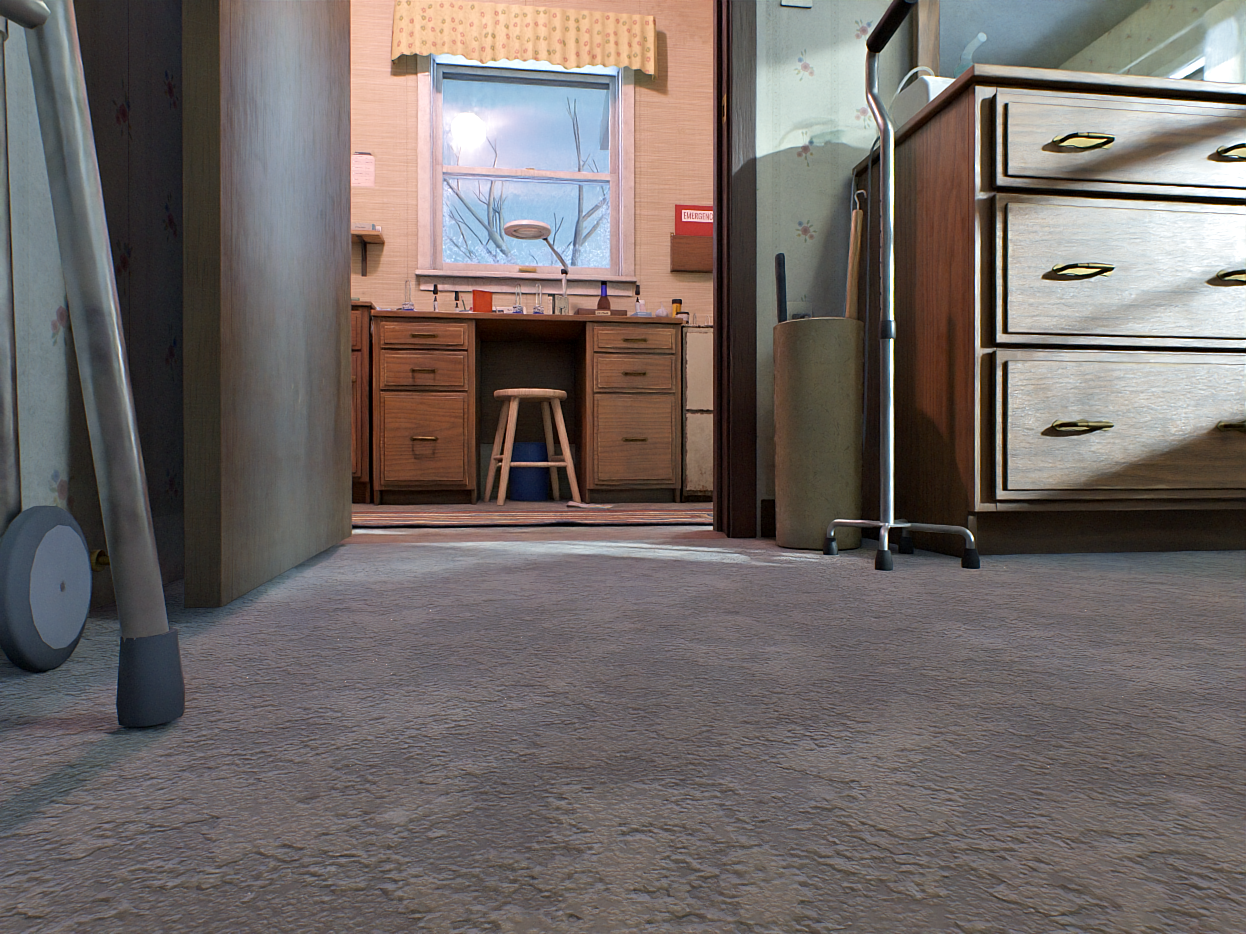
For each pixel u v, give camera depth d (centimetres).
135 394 97.3
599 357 312.5
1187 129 132.5
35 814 36.1
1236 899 29.0
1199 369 133.0
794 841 33.5
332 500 138.3
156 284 103.1
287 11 106.6
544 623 79.2
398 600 92.6
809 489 144.9
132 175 96.6
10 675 59.8
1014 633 74.3
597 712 50.8
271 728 47.8
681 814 36.0
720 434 174.2
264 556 94.9
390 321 302.7
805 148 172.5
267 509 96.2
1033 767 41.6
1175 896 29.2
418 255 357.4
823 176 173.1
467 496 314.4
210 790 38.7
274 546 99.5
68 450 82.5
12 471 60.8
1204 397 133.1
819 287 173.0
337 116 143.6
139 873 30.9
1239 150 133.7
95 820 35.5
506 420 327.2
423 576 112.3
